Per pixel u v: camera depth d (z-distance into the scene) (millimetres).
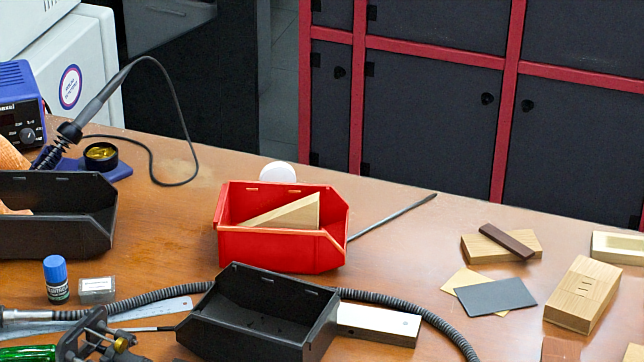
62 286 1440
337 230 1565
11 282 1491
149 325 1425
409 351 1392
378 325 1401
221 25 2913
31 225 1490
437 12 2637
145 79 3085
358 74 2786
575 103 2645
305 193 1559
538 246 1547
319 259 1492
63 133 1618
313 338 1298
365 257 1545
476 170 2832
